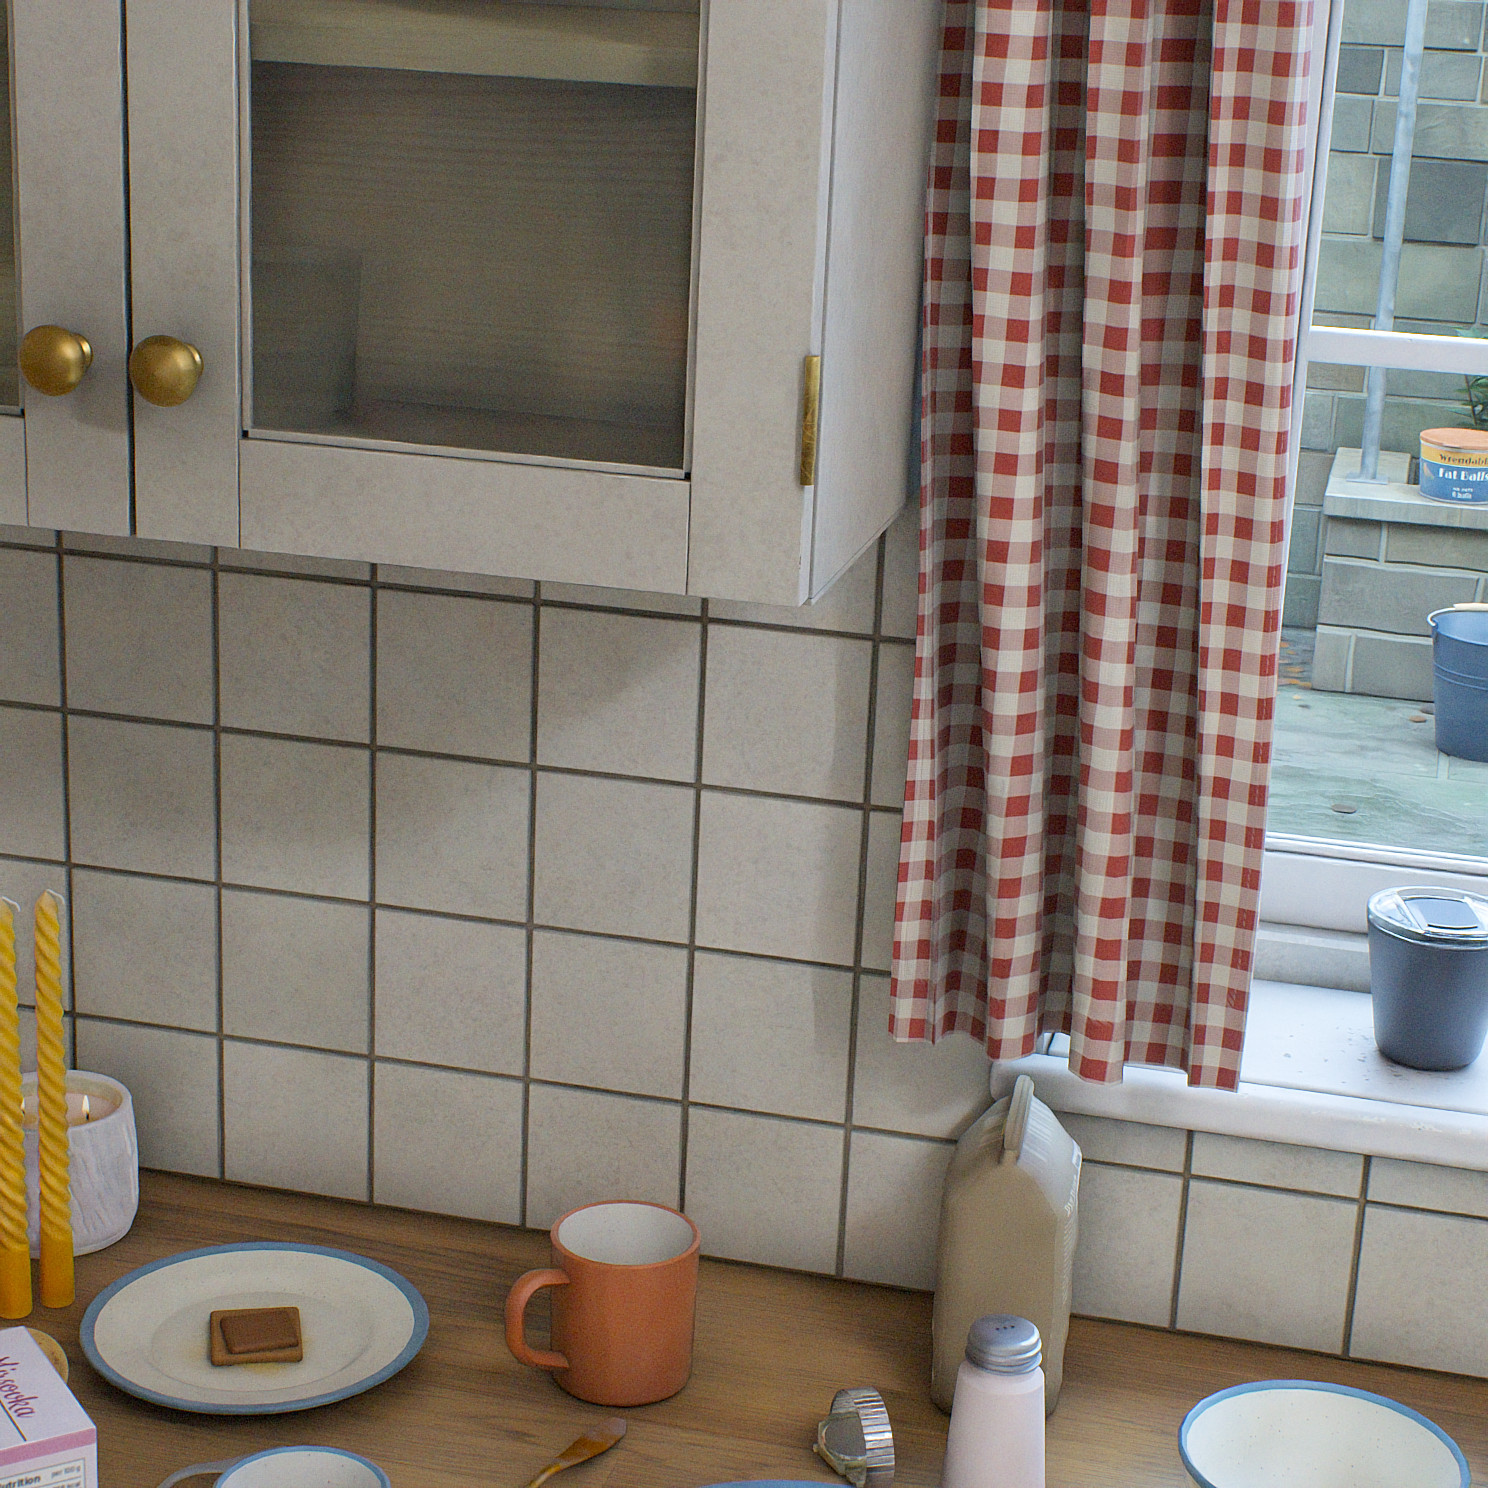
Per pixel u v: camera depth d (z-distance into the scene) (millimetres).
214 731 1817
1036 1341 1537
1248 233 1505
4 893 1885
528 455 1388
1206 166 1541
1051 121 1538
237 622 1790
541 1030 1817
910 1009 1681
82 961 1885
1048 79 1516
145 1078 1898
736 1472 1601
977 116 1516
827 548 1411
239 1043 1873
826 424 1377
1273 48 1471
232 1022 1870
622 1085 1814
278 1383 1661
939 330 1581
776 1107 1792
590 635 1735
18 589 1821
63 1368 1600
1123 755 1590
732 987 1777
